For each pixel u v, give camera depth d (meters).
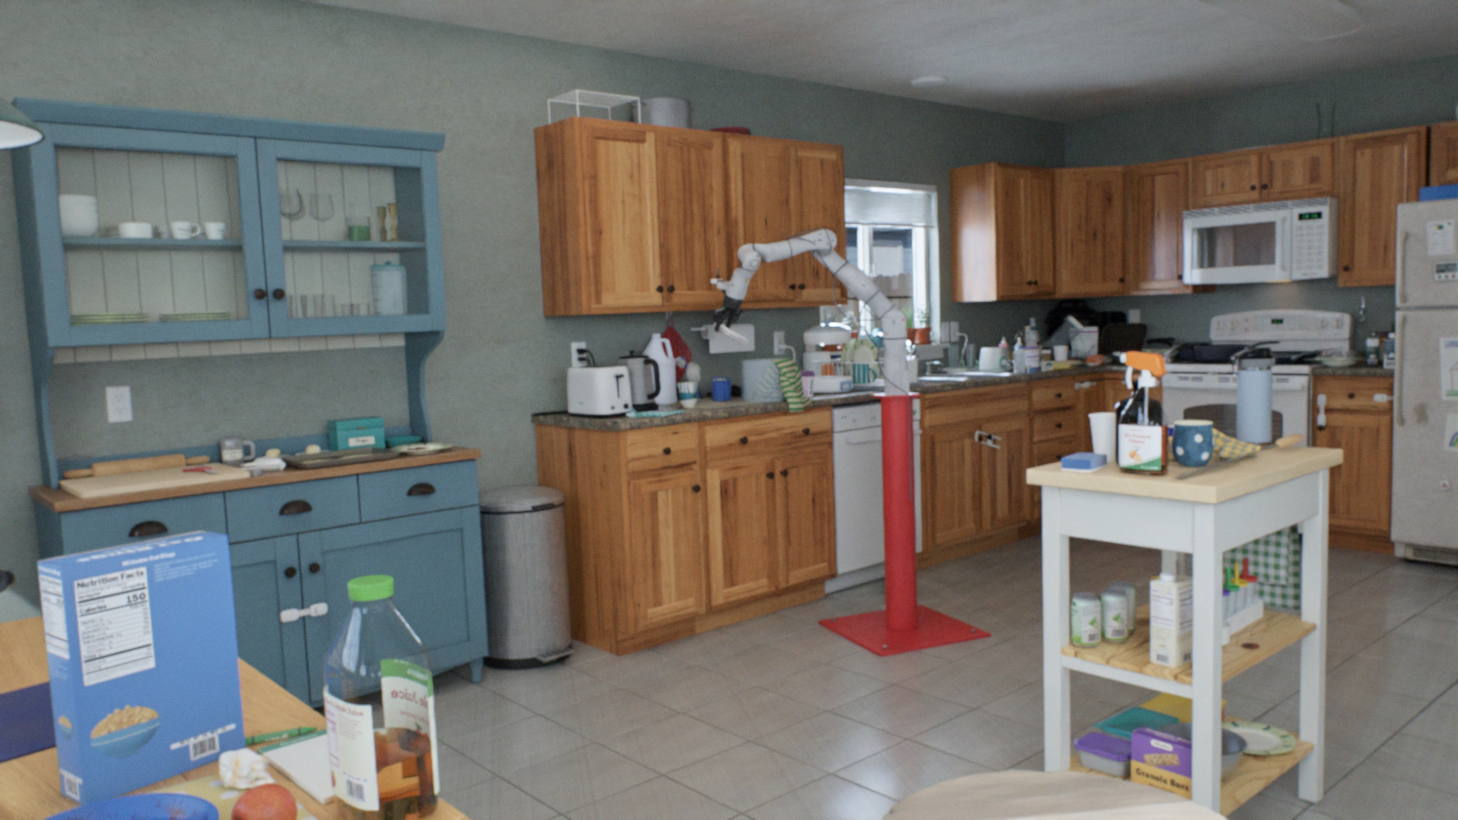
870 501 4.902
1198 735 2.296
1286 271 5.553
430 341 3.859
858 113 5.623
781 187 4.842
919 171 5.972
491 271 4.260
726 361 5.097
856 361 5.182
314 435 3.802
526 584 3.961
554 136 4.243
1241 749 2.455
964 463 5.340
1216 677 2.273
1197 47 4.940
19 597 3.256
